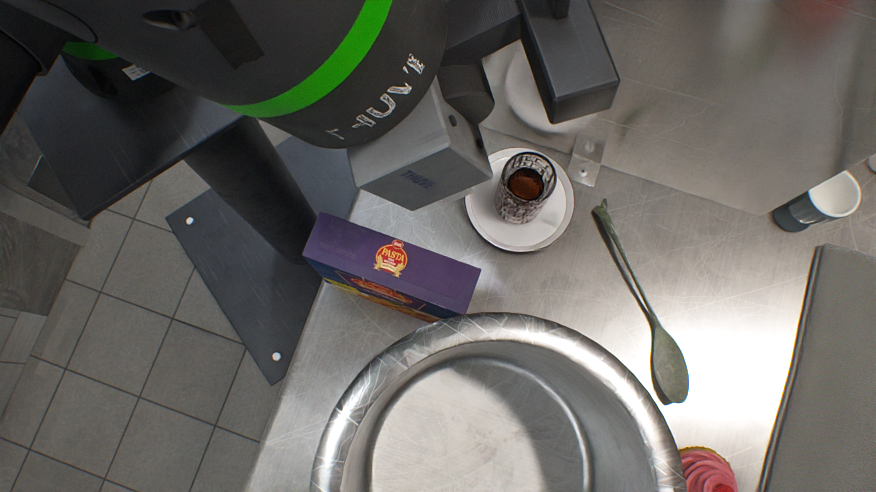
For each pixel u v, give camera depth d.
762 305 0.583
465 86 0.307
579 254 0.593
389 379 0.370
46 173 1.336
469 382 0.518
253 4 0.182
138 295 1.512
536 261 0.592
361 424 0.383
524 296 0.584
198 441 1.437
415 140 0.297
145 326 1.495
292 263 1.516
